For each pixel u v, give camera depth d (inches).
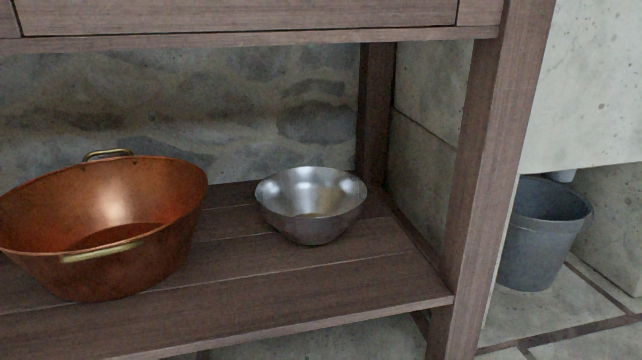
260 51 40.75
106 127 40.34
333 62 42.97
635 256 40.94
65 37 16.80
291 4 18.30
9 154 39.28
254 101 42.74
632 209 40.74
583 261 47.48
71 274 25.17
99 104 39.30
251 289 29.18
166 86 40.05
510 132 23.52
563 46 24.18
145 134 41.52
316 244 33.17
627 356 35.32
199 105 41.57
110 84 38.78
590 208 39.97
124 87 39.19
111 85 38.84
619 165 41.61
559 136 27.18
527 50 21.53
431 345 33.06
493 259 27.67
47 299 28.29
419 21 20.02
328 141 46.70
